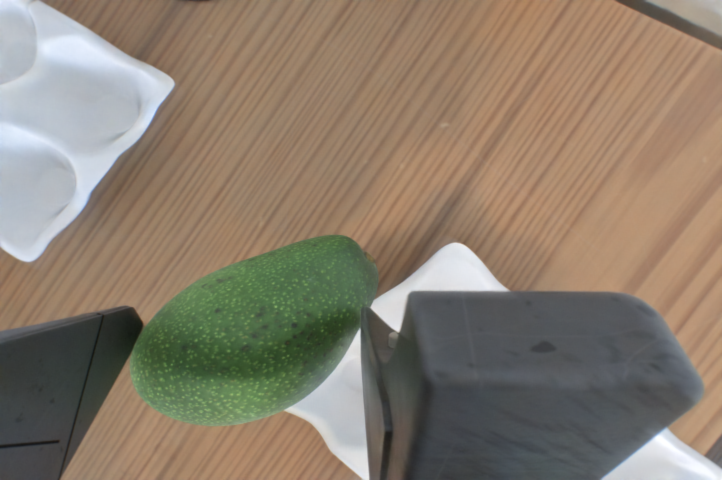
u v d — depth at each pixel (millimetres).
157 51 230
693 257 225
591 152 224
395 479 59
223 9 228
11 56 229
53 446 116
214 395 135
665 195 224
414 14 224
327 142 229
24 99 205
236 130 231
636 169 224
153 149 233
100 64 210
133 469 243
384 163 229
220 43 229
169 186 234
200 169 233
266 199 232
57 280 239
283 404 145
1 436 99
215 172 233
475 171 227
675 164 223
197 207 234
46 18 197
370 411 96
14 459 103
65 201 233
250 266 151
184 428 241
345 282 152
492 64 224
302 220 232
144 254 236
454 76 225
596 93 223
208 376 133
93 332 129
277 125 230
